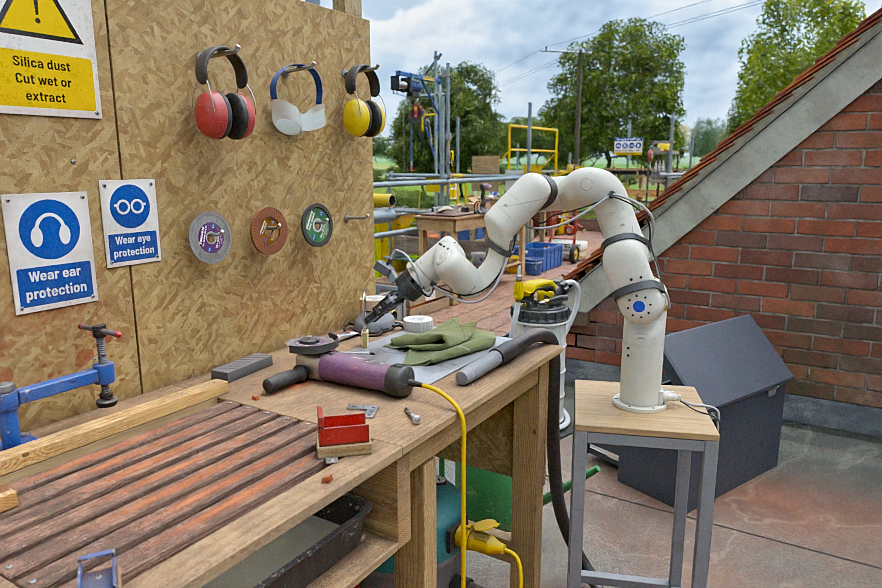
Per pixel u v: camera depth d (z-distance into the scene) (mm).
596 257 3428
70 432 1125
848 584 2028
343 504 1196
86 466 1064
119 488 1001
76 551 823
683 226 3190
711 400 2381
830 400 3005
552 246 7891
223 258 1474
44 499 958
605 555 2177
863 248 2836
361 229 1955
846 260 2878
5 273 1135
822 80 2794
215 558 809
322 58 1742
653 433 1444
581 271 3630
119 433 1185
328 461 1066
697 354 2499
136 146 1318
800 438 3062
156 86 1342
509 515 2291
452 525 1608
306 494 965
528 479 1780
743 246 3083
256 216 1543
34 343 1188
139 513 915
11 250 1136
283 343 1726
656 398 1555
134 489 980
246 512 943
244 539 850
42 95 1154
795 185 2932
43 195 1172
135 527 876
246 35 1522
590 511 2453
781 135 2907
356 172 1909
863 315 2877
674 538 1781
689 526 2352
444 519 1598
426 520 1281
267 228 1583
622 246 1437
